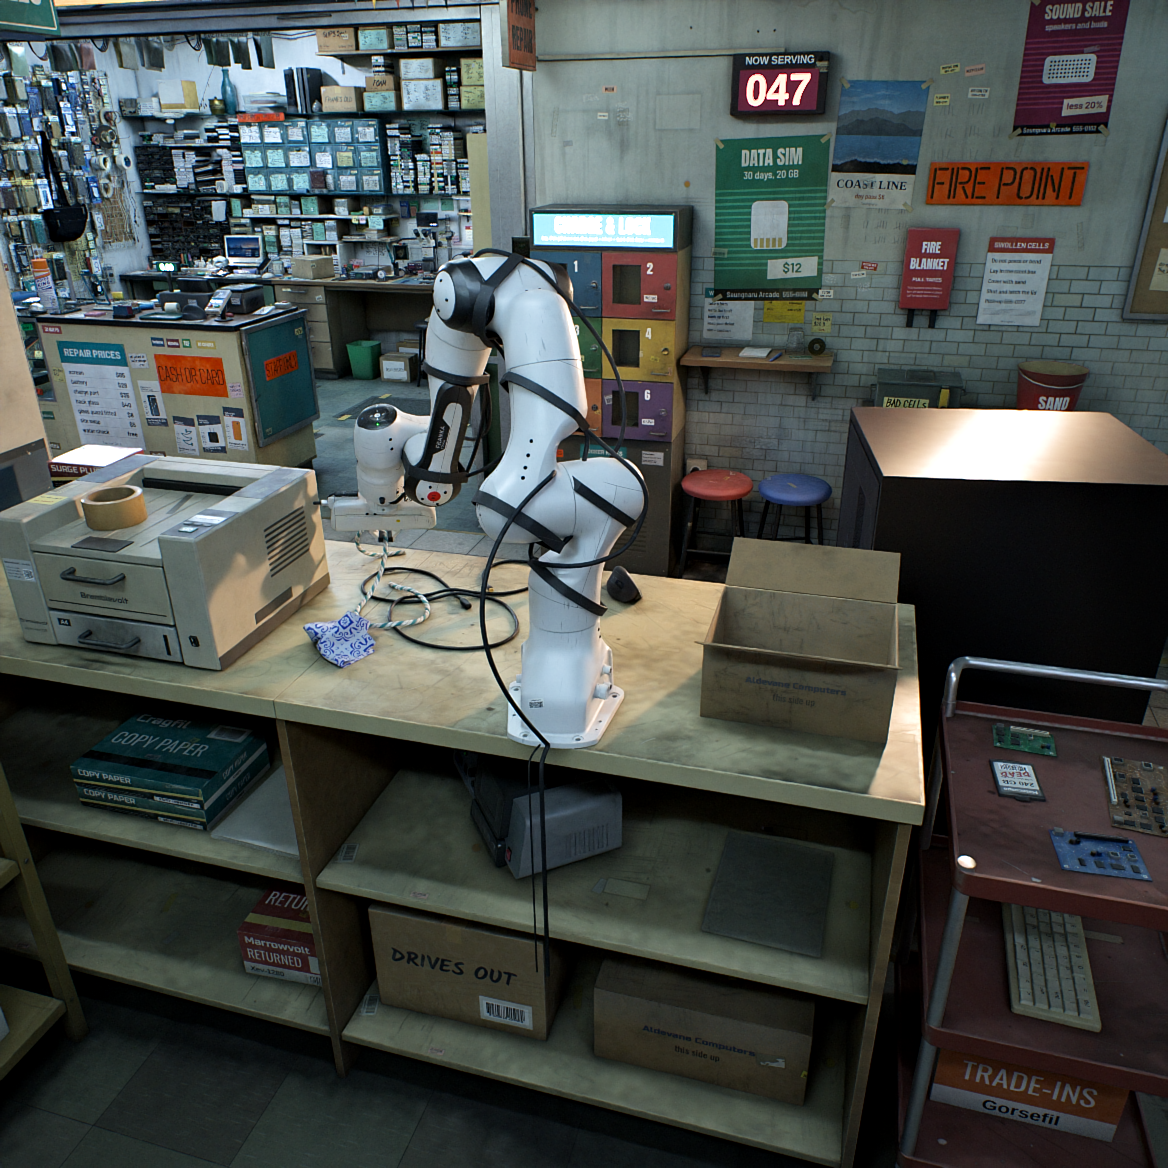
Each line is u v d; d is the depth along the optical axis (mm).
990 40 3244
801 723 1437
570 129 3736
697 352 3813
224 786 1890
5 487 2182
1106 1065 1417
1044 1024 1509
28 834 2328
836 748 1403
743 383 3959
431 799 1941
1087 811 1500
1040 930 1657
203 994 1997
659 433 3806
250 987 2012
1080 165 3314
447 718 1485
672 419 3809
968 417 2245
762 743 1416
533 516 1337
